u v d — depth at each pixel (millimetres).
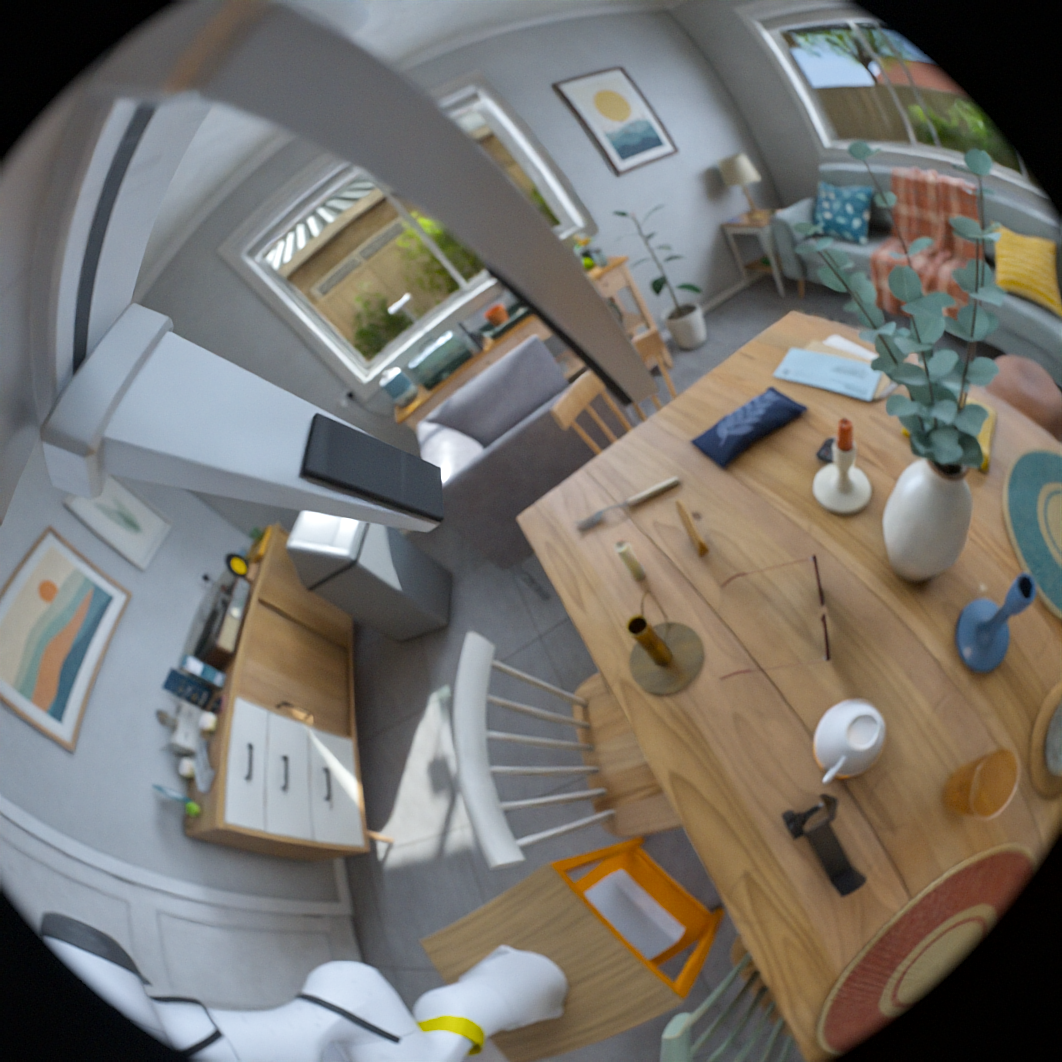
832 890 165
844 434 358
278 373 1785
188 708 1083
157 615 1304
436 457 1362
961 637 217
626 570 596
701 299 2203
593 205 1692
